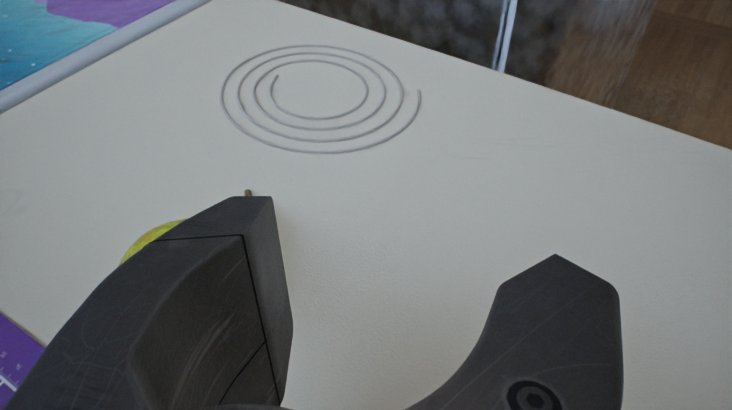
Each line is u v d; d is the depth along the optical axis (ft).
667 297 0.776
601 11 2.195
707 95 5.020
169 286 0.315
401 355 0.735
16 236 0.936
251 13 1.516
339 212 0.936
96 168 1.059
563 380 0.254
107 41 1.446
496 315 0.296
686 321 0.746
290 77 1.259
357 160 1.032
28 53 1.421
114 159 1.076
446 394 0.242
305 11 1.505
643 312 0.761
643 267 0.817
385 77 1.237
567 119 1.090
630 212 0.899
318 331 0.769
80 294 0.838
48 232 0.939
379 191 0.968
